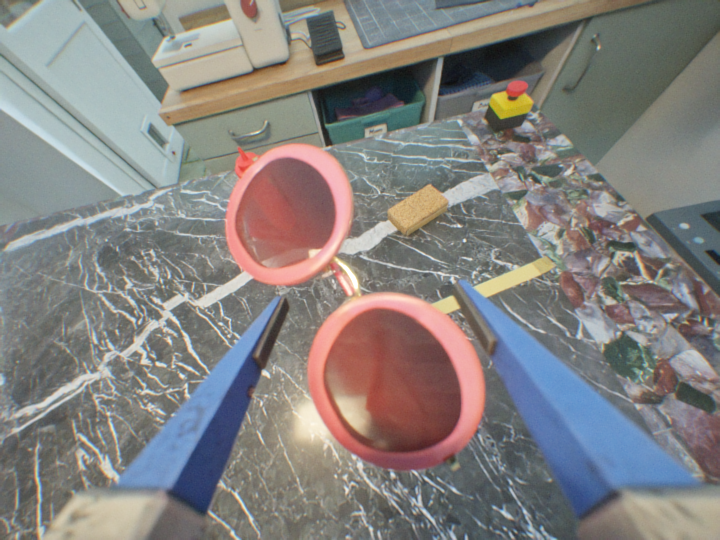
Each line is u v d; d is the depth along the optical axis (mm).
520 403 58
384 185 552
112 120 1564
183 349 442
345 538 294
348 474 321
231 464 347
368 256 472
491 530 278
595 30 684
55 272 589
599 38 691
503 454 306
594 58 710
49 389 447
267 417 368
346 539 293
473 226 466
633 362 332
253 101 705
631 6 648
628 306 364
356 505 306
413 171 558
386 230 493
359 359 83
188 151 2246
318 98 1054
